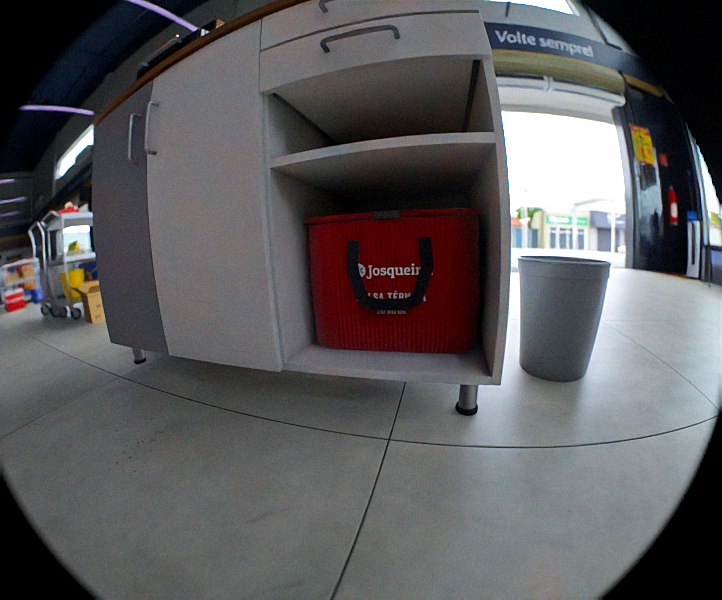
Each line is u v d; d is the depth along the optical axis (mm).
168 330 663
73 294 1731
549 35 2502
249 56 434
